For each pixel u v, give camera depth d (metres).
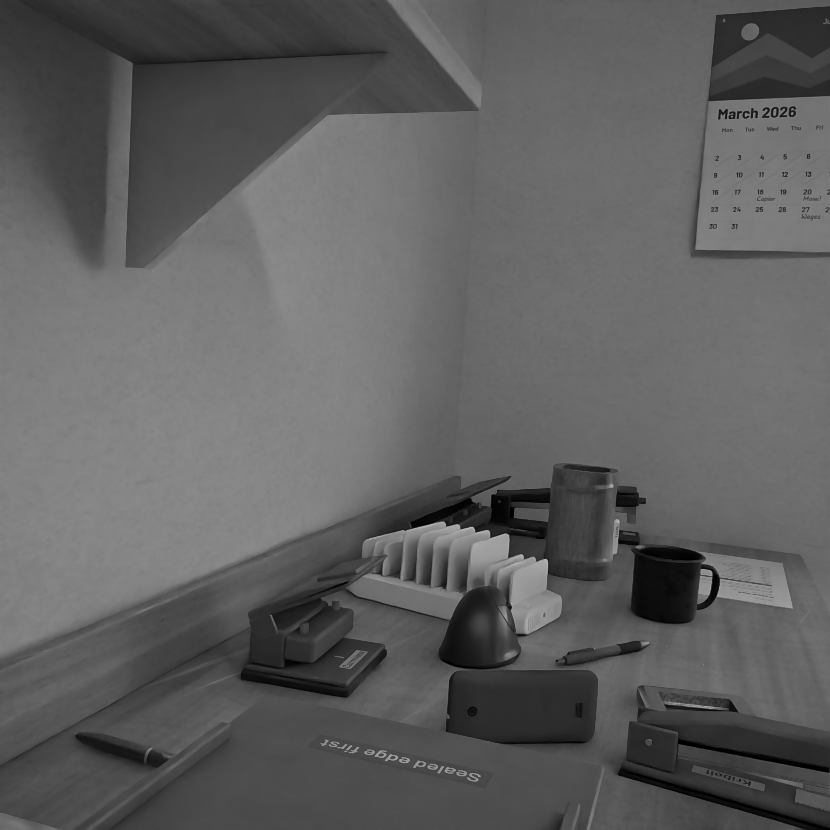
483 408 1.727
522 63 1.668
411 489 1.504
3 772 0.594
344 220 1.136
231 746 0.556
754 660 0.931
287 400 1.025
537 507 1.539
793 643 1.001
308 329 1.062
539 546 1.430
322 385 1.115
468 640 0.848
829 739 0.597
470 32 1.598
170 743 0.651
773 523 1.564
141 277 0.745
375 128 1.209
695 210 1.580
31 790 0.574
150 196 0.685
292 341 1.024
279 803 0.491
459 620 0.860
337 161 1.100
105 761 0.618
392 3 0.537
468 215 1.693
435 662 0.857
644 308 1.617
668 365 1.609
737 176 1.546
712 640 0.990
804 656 0.957
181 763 0.514
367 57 0.620
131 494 0.758
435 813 0.492
